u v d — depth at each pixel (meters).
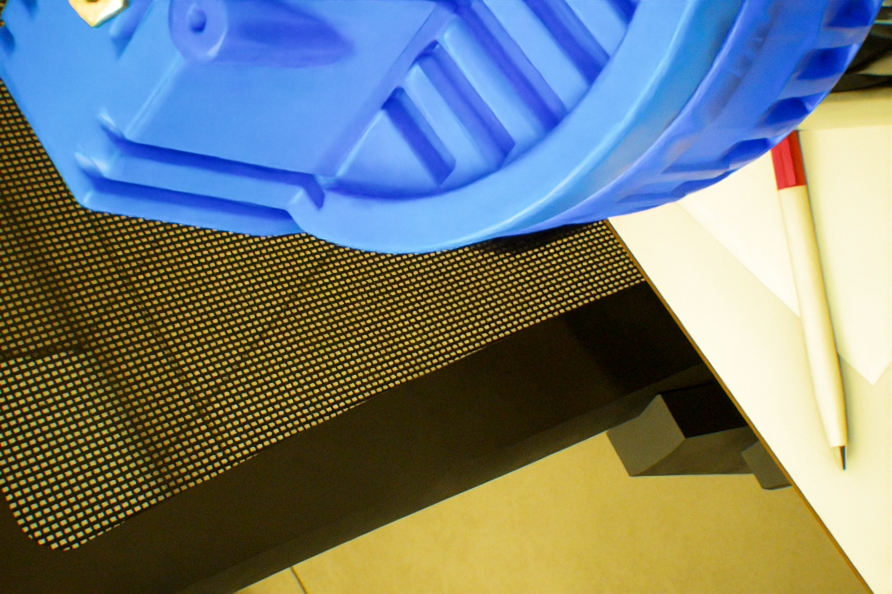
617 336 0.670
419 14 0.271
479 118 0.281
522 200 0.264
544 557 1.606
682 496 1.500
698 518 1.492
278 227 0.301
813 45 0.278
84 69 0.274
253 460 0.574
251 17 0.254
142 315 0.604
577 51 0.266
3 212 0.605
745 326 0.585
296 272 0.647
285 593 1.841
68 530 1.836
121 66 0.269
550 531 1.599
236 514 0.557
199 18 0.257
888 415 0.553
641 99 0.249
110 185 0.280
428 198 0.276
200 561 0.540
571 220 0.288
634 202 0.290
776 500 1.440
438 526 1.690
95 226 0.619
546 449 0.636
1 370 0.566
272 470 0.574
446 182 0.280
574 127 0.257
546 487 1.598
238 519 0.556
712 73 0.261
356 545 1.766
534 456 0.635
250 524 0.556
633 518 1.536
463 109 0.280
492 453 0.615
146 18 0.264
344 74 0.276
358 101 0.282
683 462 0.681
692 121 0.267
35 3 0.283
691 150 0.280
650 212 0.606
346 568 1.778
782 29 0.269
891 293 0.548
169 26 0.258
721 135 0.282
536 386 0.643
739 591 1.471
